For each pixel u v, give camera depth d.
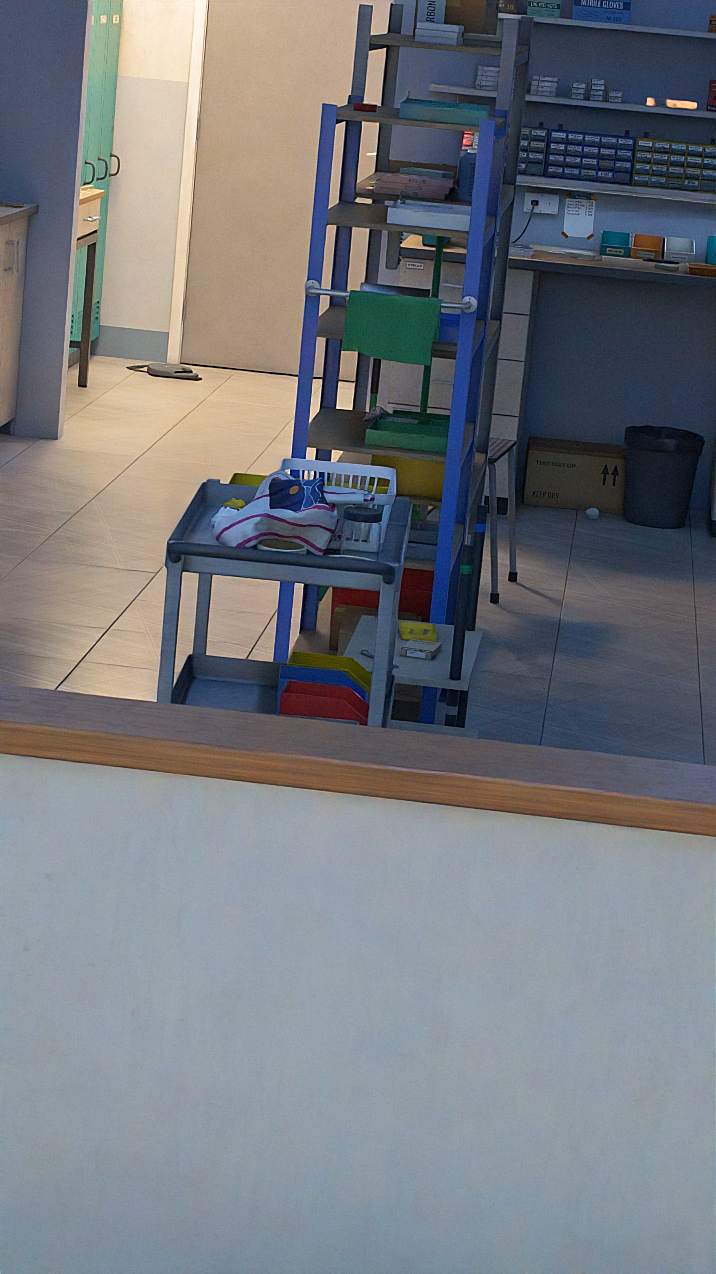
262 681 5.641
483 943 2.541
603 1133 2.567
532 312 10.358
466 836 2.523
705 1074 2.546
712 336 10.658
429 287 10.104
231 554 4.855
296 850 2.541
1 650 7.666
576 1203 2.583
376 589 4.962
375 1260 2.614
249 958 2.566
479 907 2.535
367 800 2.525
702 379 10.695
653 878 2.514
